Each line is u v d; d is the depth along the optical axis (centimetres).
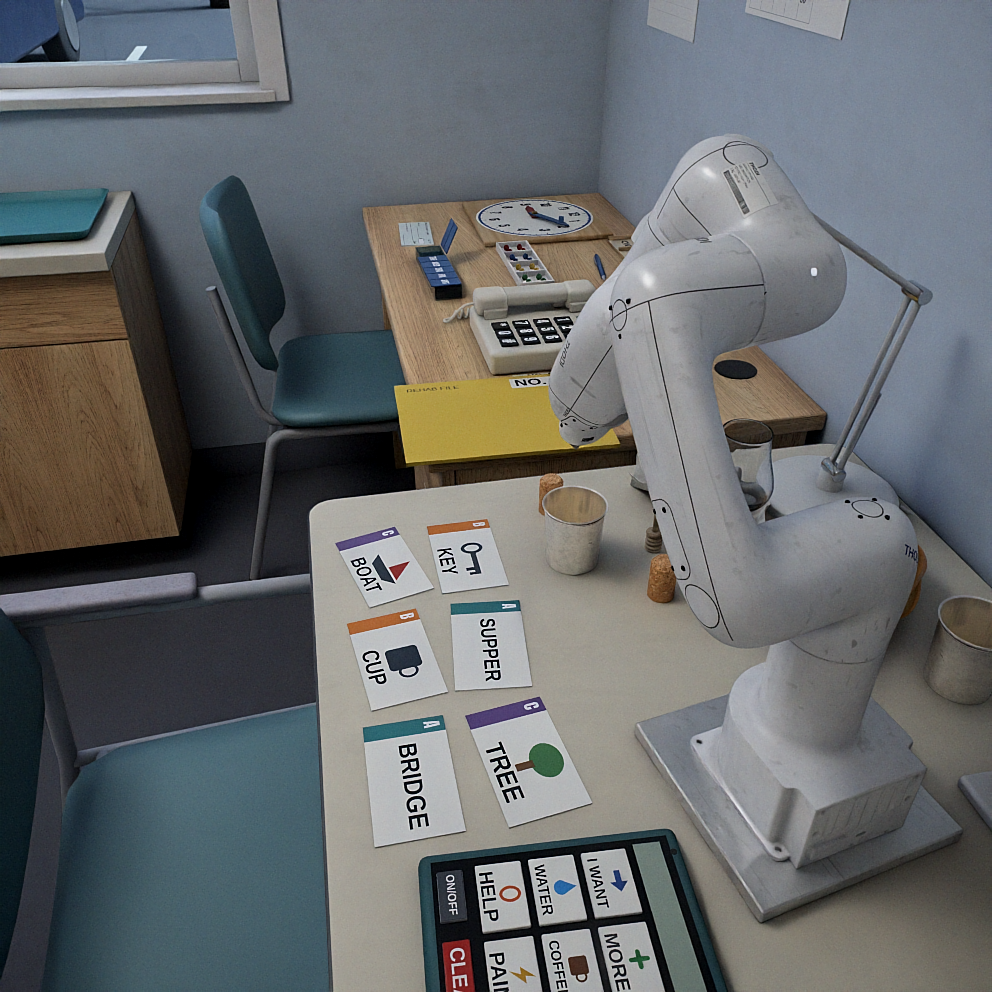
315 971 92.6
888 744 70.3
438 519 110.2
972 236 99.5
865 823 69.5
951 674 84.4
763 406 133.6
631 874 68.6
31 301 175.3
